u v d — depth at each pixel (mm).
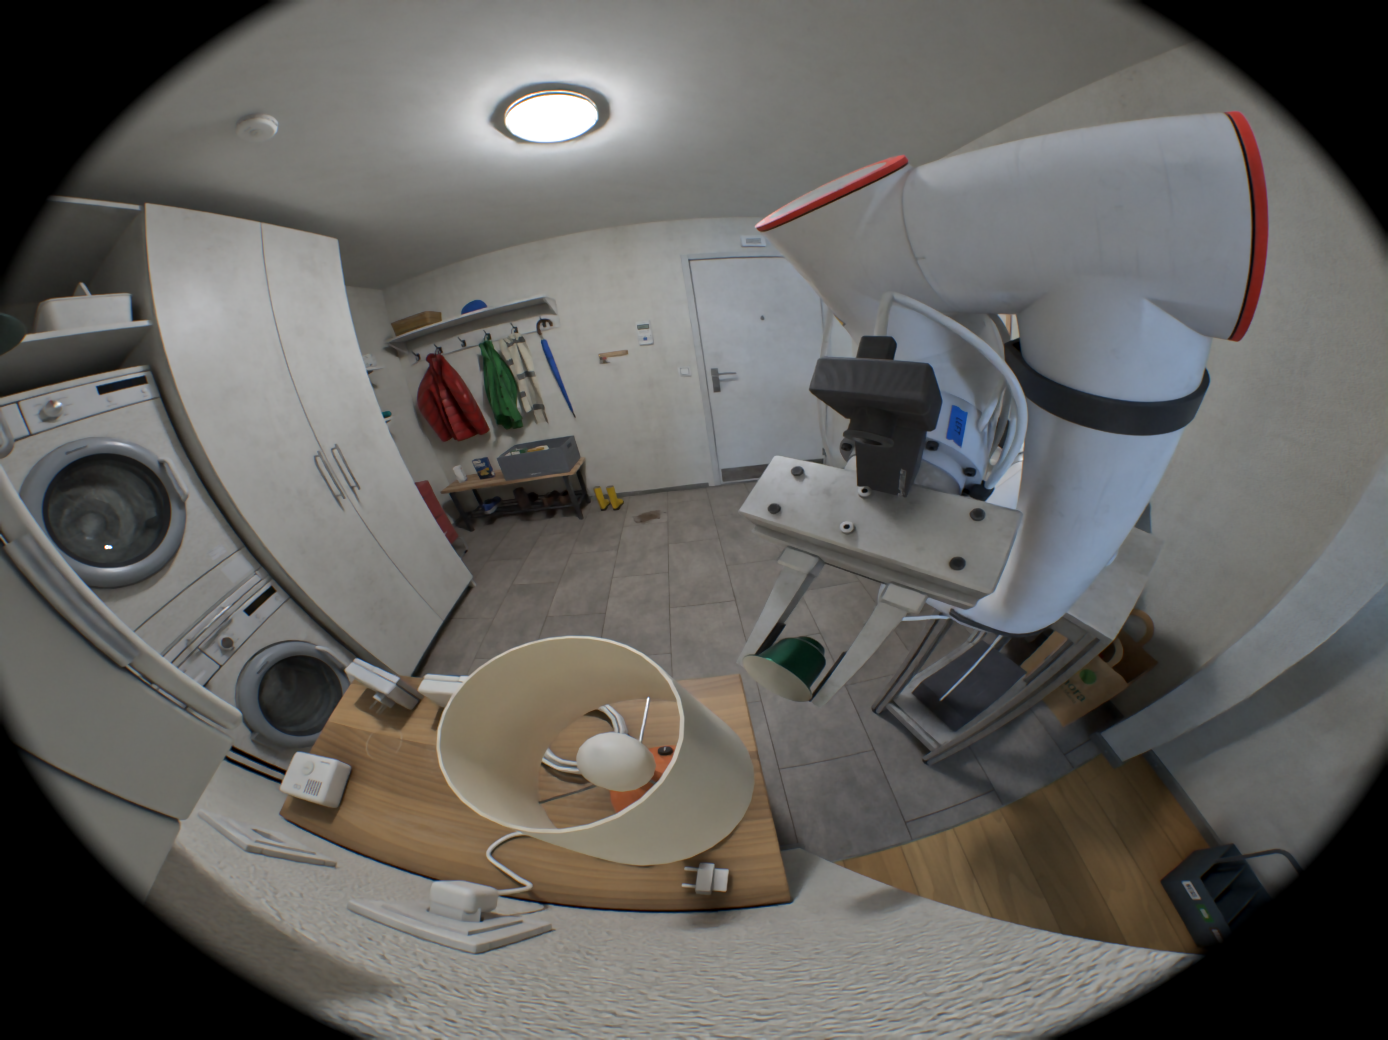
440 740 92
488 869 137
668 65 335
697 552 1987
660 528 2285
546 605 1636
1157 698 426
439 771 237
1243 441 288
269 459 659
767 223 109
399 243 1094
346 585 917
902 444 122
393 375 1931
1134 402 65
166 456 334
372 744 250
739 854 171
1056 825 353
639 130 674
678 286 1977
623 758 137
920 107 437
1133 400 66
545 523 2506
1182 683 347
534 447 2498
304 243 571
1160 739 333
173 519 343
